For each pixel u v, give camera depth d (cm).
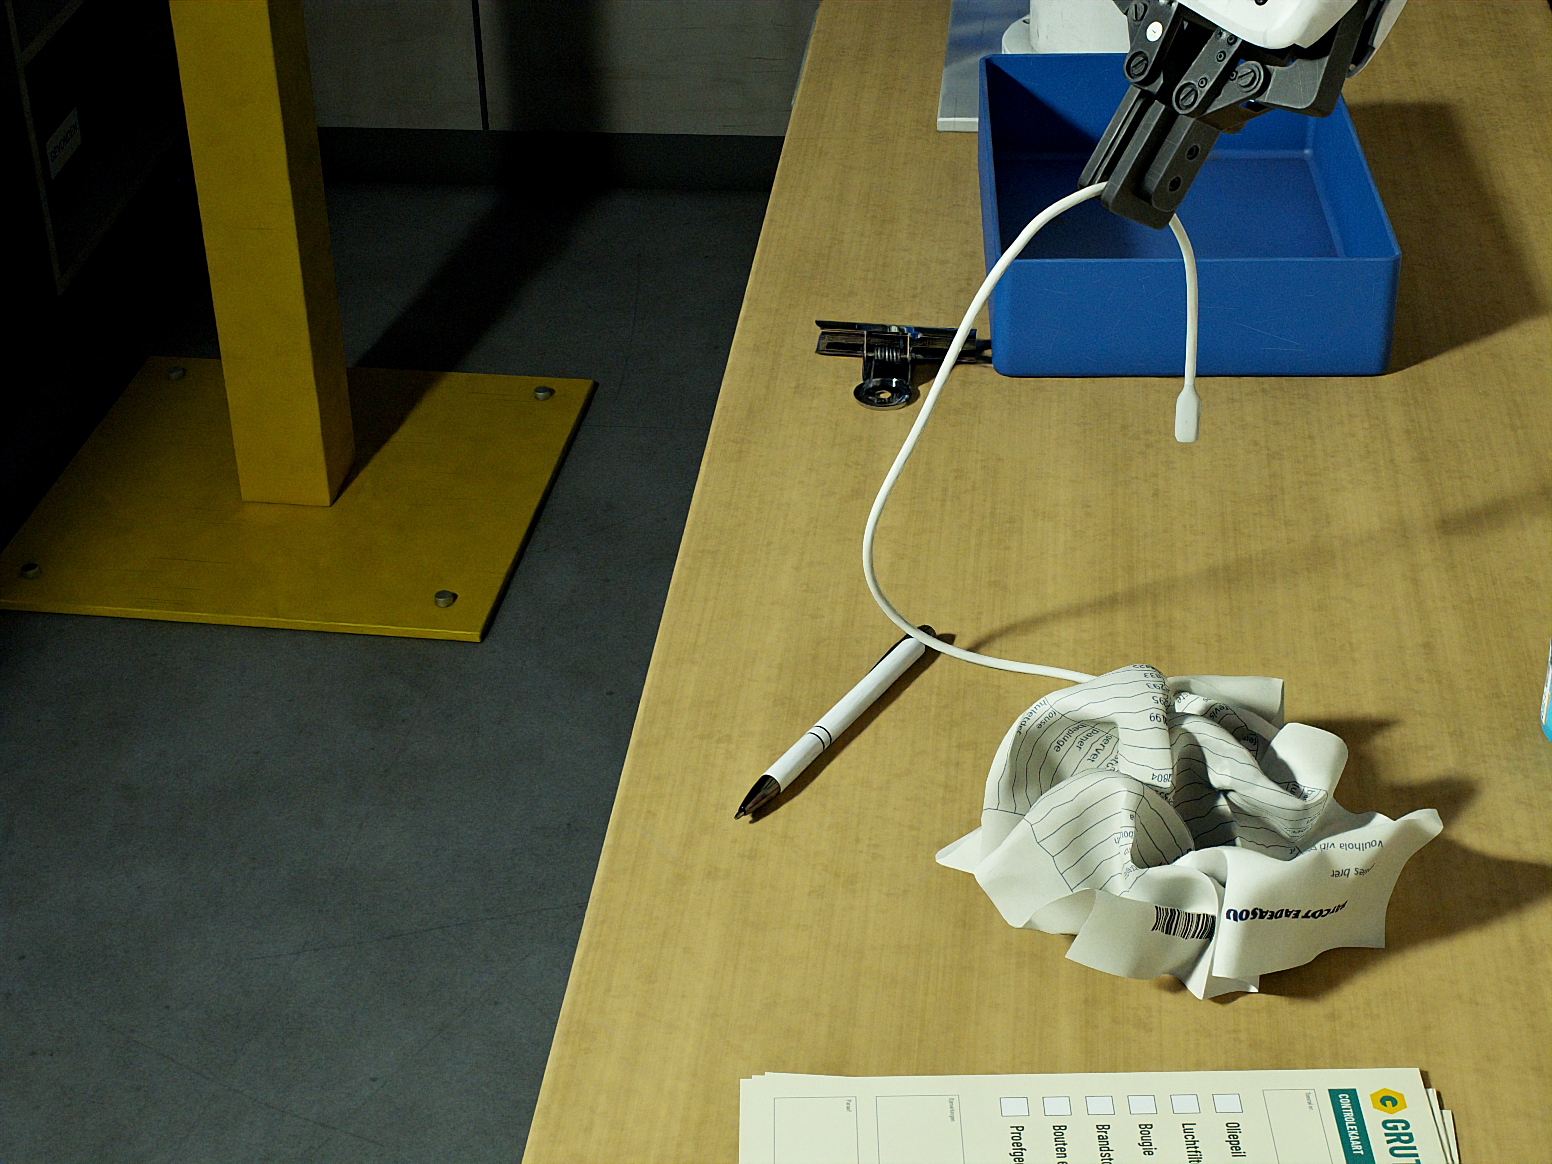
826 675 103.2
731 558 110.5
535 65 354.5
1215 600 107.0
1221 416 119.7
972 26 158.6
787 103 353.6
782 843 94.4
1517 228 135.5
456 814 245.4
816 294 131.0
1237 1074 83.6
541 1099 83.8
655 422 307.2
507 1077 215.8
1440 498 113.3
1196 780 91.5
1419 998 86.8
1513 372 122.6
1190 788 91.7
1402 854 87.7
